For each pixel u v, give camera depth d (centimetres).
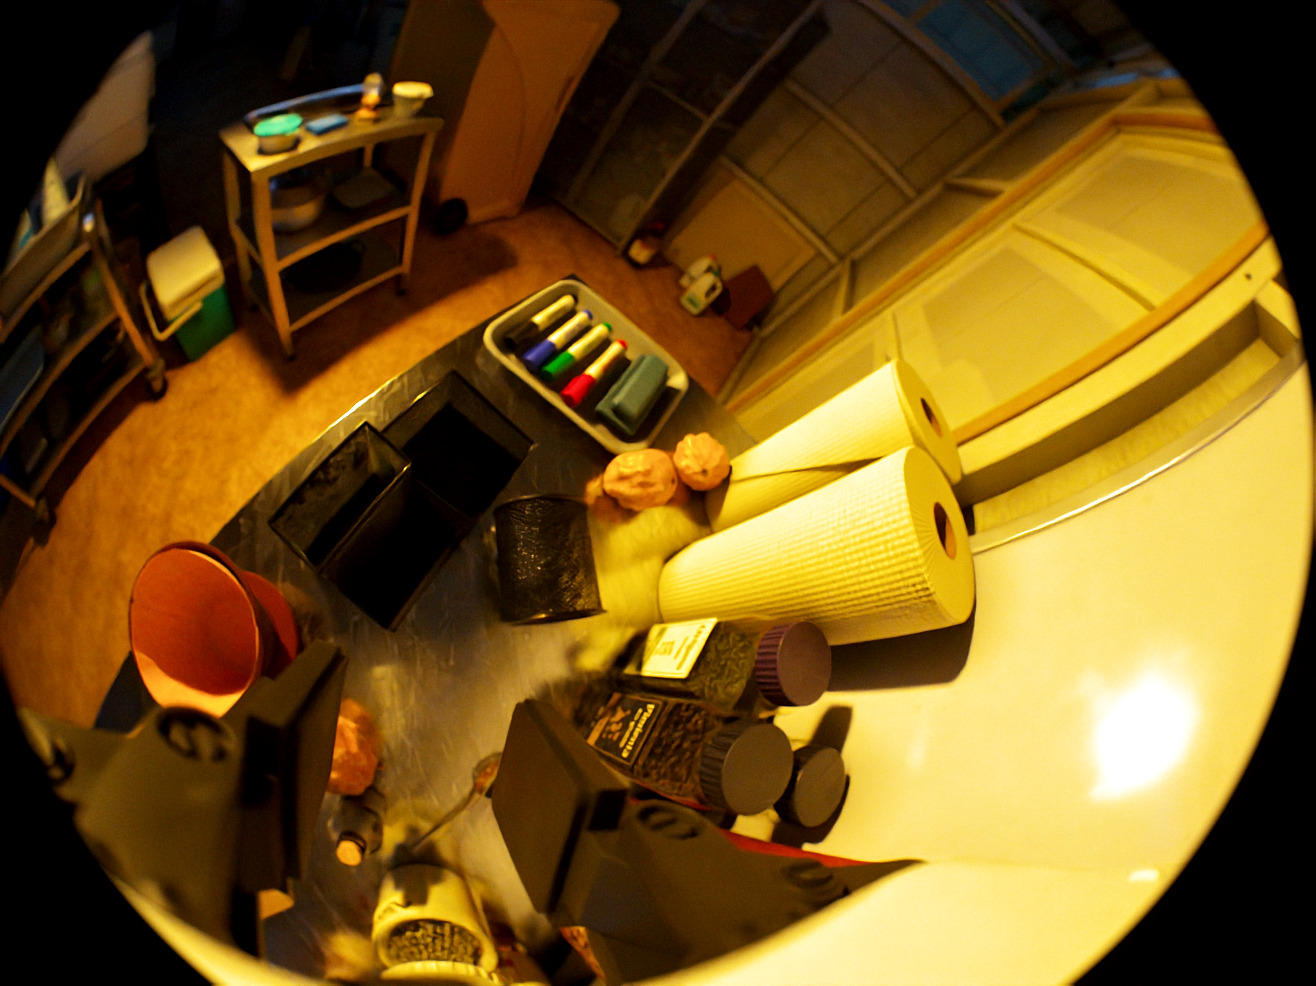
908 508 19.9
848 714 25.9
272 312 87.5
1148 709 5.9
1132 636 9.6
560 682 32.4
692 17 98.3
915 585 19.1
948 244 78.1
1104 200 29.8
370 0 121.7
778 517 30.6
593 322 52.3
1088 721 9.4
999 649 18.7
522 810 5.2
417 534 31.2
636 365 50.3
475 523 33.9
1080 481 23.4
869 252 179.0
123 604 41.8
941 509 23.9
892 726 21.8
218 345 85.2
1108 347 20.9
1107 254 28.5
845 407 33.4
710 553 36.1
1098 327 28.6
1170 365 12.7
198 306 65.7
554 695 31.6
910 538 19.3
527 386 43.2
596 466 43.7
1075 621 14.3
